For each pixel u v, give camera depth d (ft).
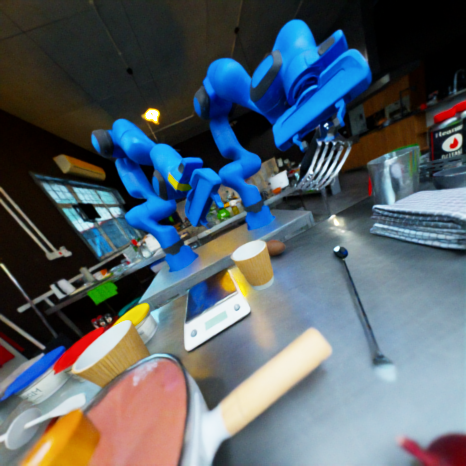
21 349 4.553
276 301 1.129
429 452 0.322
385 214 1.177
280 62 1.196
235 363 0.855
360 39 11.267
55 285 5.278
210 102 2.159
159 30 7.550
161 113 13.183
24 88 7.280
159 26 7.399
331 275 1.124
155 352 1.198
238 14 8.512
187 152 20.299
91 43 6.856
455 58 12.001
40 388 1.230
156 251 6.424
